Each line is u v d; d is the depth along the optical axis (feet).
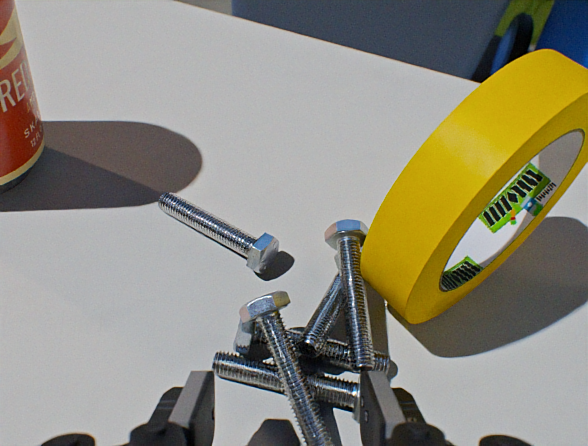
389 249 0.637
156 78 1.132
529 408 0.751
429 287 0.680
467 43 3.634
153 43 1.216
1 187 0.849
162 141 1.009
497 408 0.744
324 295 0.764
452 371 0.773
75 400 0.677
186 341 0.749
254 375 0.697
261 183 0.970
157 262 0.829
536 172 0.811
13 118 0.793
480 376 0.773
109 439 0.652
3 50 0.730
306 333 0.699
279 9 3.710
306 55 1.265
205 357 0.738
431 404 0.736
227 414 0.691
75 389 0.686
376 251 0.656
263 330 0.681
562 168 0.778
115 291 0.787
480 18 3.496
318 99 1.158
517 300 0.872
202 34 1.266
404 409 0.514
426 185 0.591
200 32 1.271
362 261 0.694
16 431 0.645
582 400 0.769
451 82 1.270
